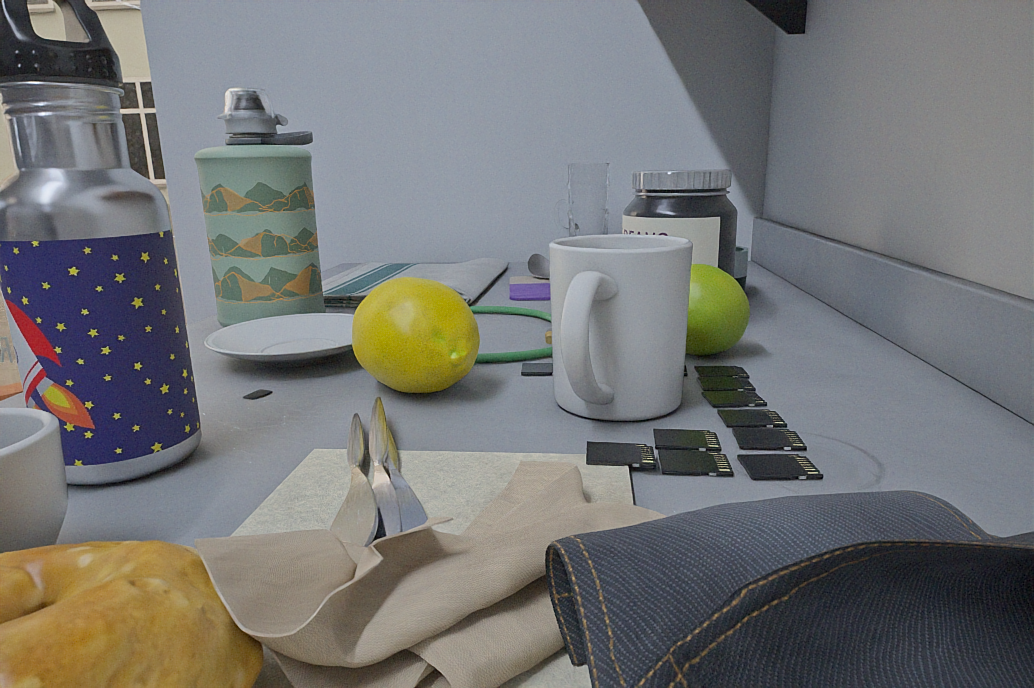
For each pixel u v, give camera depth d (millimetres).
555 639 190
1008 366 384
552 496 271
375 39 980
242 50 1001
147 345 308
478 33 966
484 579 192
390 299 404
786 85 877
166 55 1013
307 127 1021
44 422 236
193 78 1018
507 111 989
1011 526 265
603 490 291
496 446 350
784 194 883
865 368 469
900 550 164
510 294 746
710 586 179
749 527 197
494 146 1003
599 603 168
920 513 219
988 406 393
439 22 967
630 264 351
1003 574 194
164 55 1014
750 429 359
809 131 785
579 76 968
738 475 313
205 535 270
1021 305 374
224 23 994
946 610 183
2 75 275
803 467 313
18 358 301
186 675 139
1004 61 419
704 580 180
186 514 287
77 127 287
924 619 180
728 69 948
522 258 1041
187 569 171
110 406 303
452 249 1048
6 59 273
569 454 328
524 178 1011
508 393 432
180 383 328
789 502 214
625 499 283
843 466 320
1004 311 388
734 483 305
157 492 307
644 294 357
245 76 1011
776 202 920
